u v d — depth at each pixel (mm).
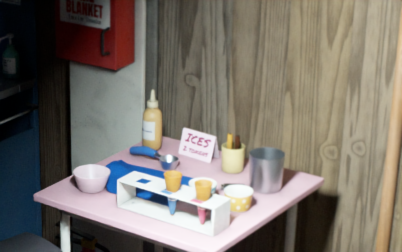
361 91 3153
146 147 3290
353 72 3146
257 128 3431
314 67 3233
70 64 3659
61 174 4073
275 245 3541
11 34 3758
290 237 3212
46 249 2980
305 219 3430
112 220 2936
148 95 3665
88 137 3719
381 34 3055
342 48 3149
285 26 3249
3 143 3778
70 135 3980
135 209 2975
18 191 3910
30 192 3965
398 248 3244
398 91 2724
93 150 3725
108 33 3374
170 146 3406
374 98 3138
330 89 3219
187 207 2991
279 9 3239
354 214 3313
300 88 3285
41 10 3859
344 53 3151
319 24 3163
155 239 2858
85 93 3660
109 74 3563
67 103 3934
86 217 2997
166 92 3626
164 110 3657
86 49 3455
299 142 3354
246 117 3452
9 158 3824
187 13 3460
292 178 3152
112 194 3085
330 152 3295
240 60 3389
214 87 3491
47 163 4104
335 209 3356
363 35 3087
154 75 3621
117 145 3646
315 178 3147
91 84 3628
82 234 3691
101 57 3426
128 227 2906
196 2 3427
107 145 3675
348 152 3249
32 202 3989
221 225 2837
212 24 3411
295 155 3379
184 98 3583
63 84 3912
